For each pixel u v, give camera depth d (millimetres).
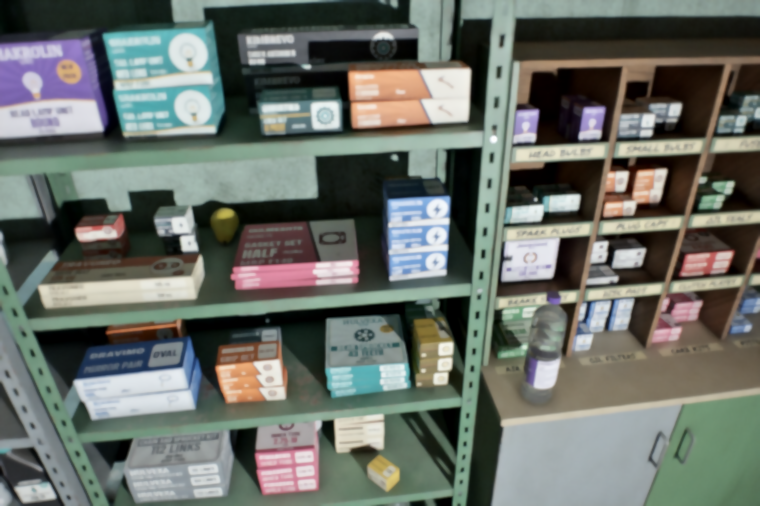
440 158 1338
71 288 1036
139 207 1313
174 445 1403
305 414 1231
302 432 1400
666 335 1444
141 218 1327
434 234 1083
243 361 1208
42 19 1083
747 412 1342
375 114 947
